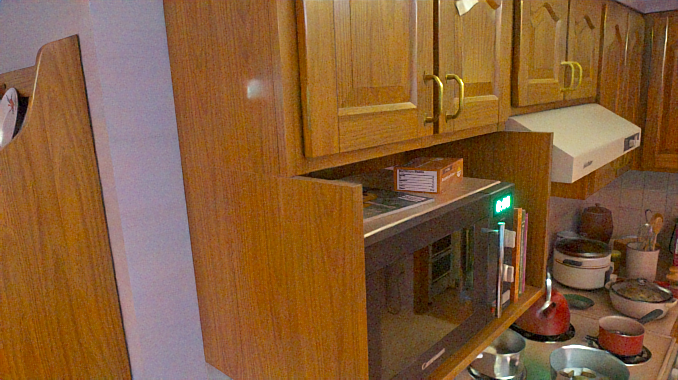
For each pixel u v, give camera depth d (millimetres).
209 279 873
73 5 761
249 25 657
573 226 2742
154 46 802
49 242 771
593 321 1826
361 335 632
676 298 1915
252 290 780
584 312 1884
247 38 665
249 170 722
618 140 1390
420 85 841
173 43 802
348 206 593
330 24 658
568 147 1130
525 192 1153
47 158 755
